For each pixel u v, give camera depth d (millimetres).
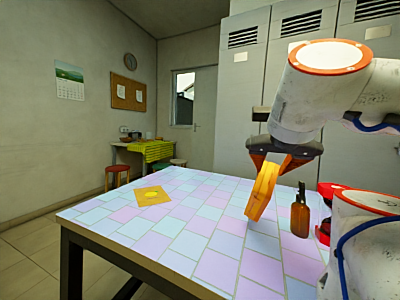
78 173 2230
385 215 249
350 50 206
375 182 849
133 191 782
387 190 834
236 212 628
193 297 373
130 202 677
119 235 487
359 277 207
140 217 575
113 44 2586
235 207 665
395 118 181
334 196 315
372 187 855
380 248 204
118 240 467
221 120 1163
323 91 207
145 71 3238
